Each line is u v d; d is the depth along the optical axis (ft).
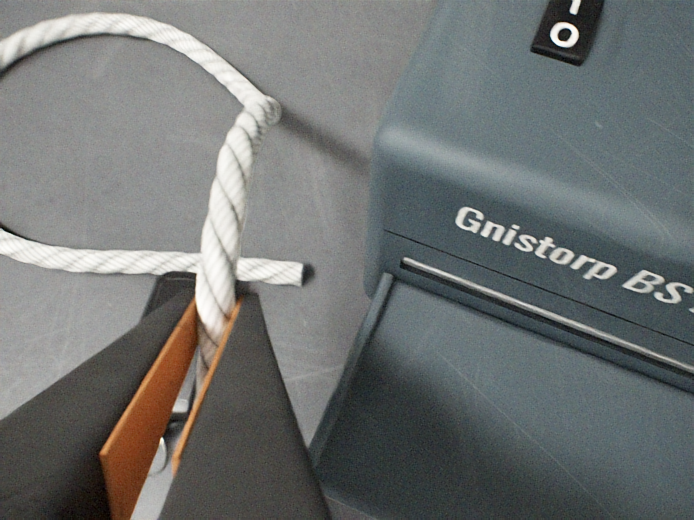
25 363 0.743
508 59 0.441
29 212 0.835
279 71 0.942
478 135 0.412
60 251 0.774
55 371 0.739
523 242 0.450
